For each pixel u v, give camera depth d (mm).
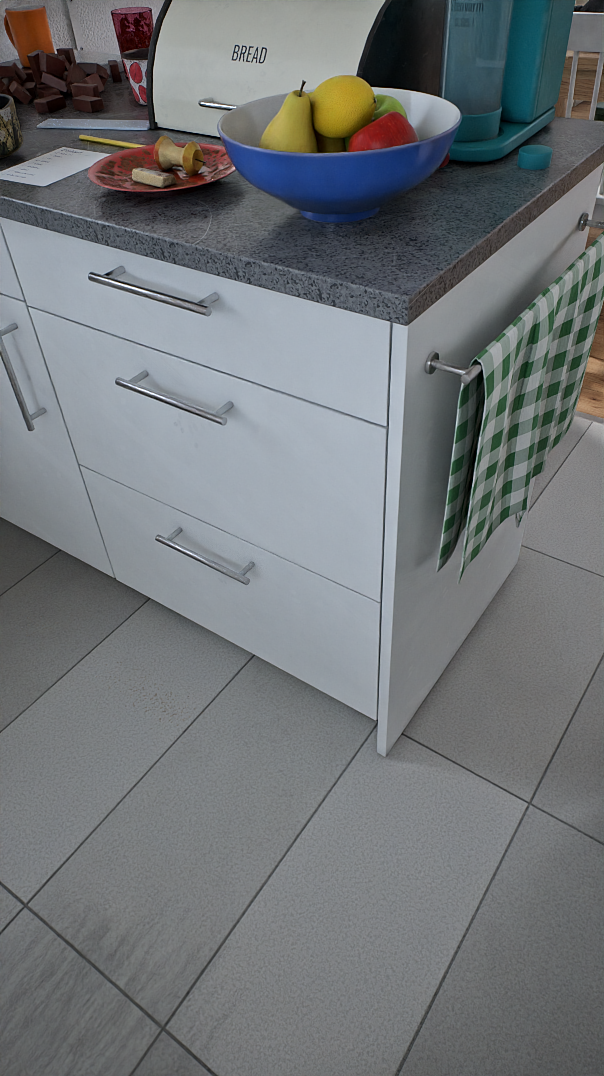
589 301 1095
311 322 837
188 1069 1015
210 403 1029
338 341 830
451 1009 1052
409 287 715
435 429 940
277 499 1071
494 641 1530
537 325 929
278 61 1018
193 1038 1041
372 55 959
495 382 862
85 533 1519
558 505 1836
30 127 1207
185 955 1118
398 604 1078
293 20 1010
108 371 1127
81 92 1295
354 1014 1053
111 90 1378
